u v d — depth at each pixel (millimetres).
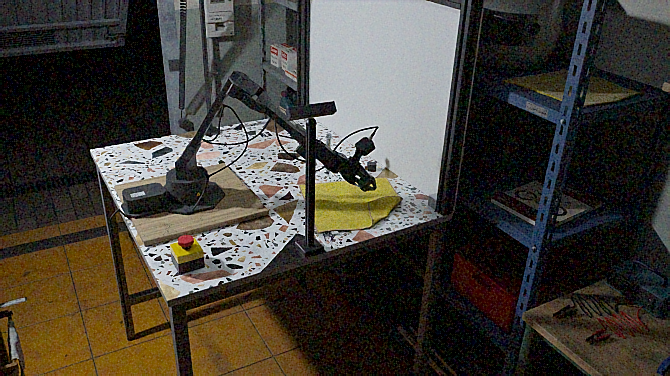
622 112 1544
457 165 1726
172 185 1730
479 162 2089
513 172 2024
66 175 3888
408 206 1837
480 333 2465
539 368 2279
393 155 2025
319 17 2266
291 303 2787
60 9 3467
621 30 1754
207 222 1682
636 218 1804
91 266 2999
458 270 2032
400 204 1847
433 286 1928
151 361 2427
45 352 2453
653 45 1676
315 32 2319
